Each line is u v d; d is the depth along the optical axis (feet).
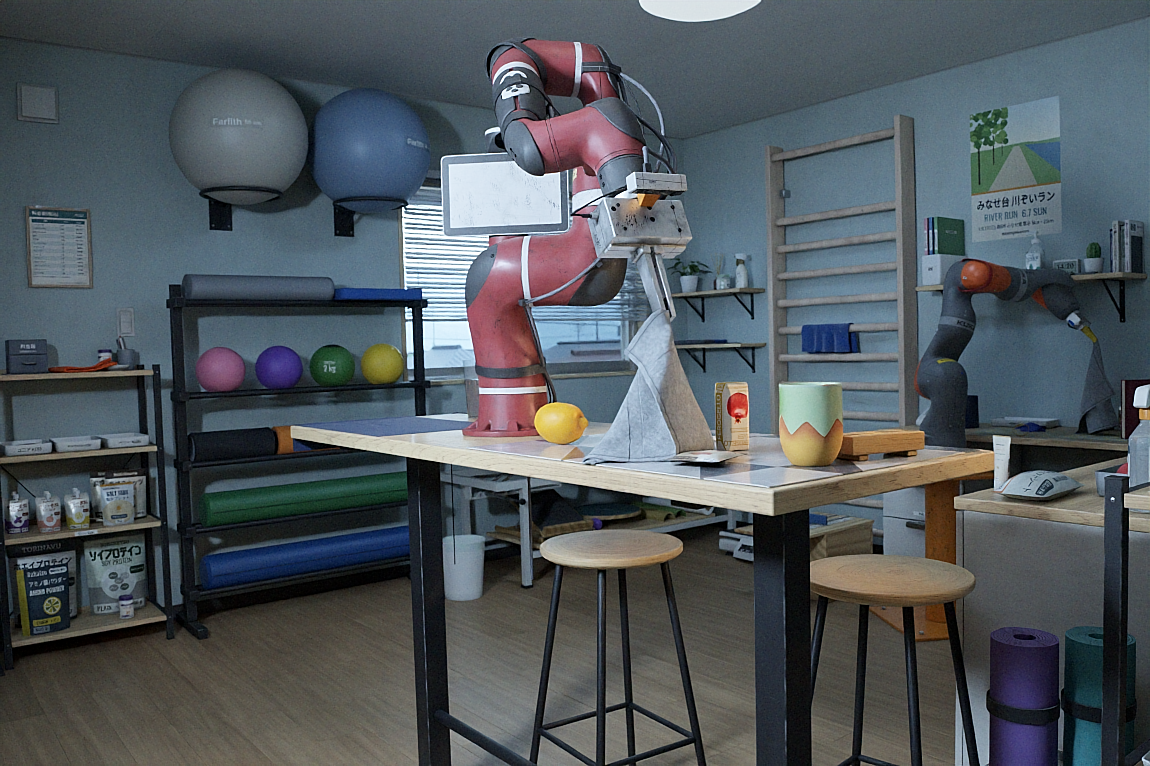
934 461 4.149
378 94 13.140
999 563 5.838
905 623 5.308
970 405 13.276
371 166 12.902
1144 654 5.163
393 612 13.134
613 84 5.840
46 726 9.172
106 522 11.712
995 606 5.870
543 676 6.956
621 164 4.639
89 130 12.226
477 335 5.996
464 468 15.913
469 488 14.624
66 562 11.849
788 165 16.854
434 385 15.529
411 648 11.504
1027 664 4.881
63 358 12.094
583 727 8.955
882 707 9.198
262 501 12.821
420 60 13.305
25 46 11.726
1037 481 5.810
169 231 12.892
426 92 14.976
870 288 15.617
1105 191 12.539
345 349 13.616
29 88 11.687
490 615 12.873
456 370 16.242
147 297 12.730
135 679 10.535
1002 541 5.816
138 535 12.437
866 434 4.238
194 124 11.652
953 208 14.346
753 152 17.491
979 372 14.145
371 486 13.841
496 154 6.052
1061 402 13.170
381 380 13.943
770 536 4.421
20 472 11.801
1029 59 13.265
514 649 11.374
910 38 12.828
